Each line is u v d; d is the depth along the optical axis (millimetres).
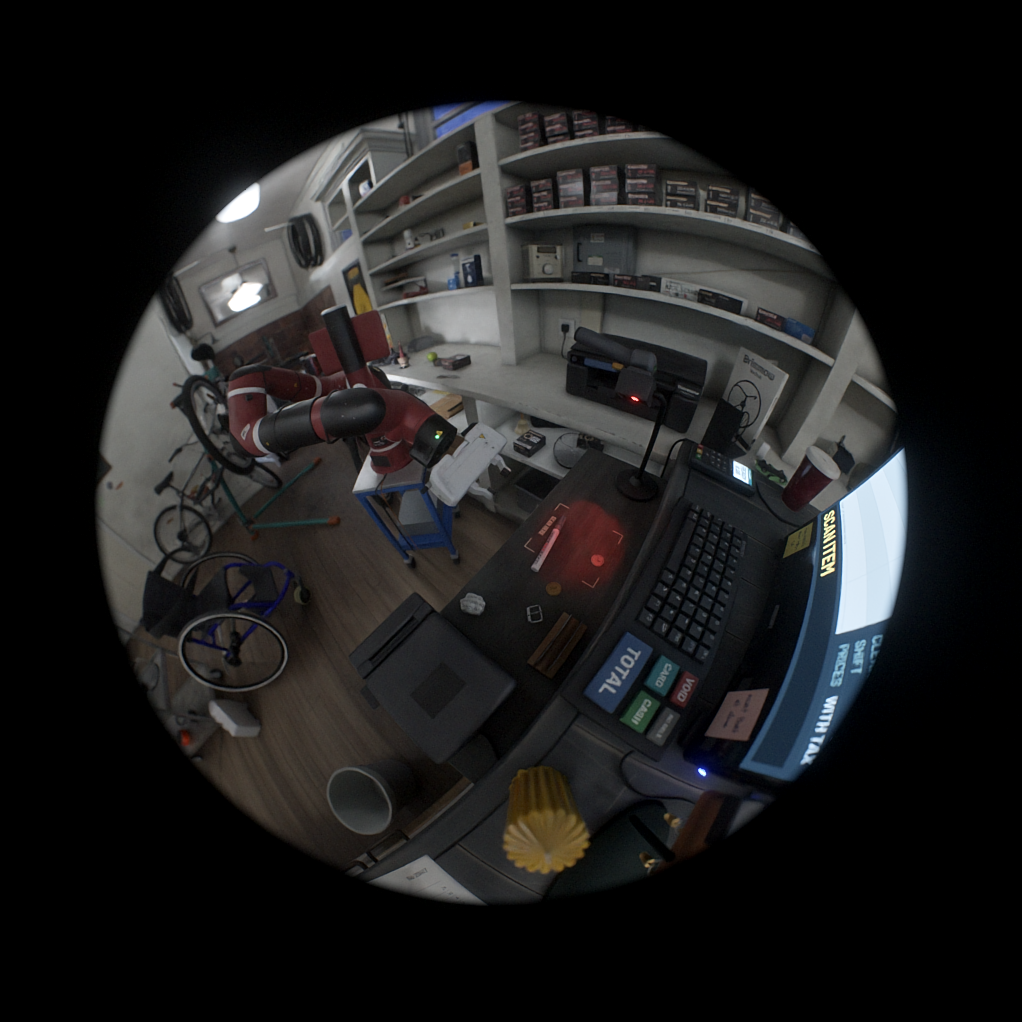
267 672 903
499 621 414
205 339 1685
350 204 734
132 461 775
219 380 898
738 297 450
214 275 1269
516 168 424
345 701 858
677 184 239
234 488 1808
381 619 1149
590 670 235
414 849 108
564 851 66
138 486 876
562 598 430
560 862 61
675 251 503
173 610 493
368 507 941
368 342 638
